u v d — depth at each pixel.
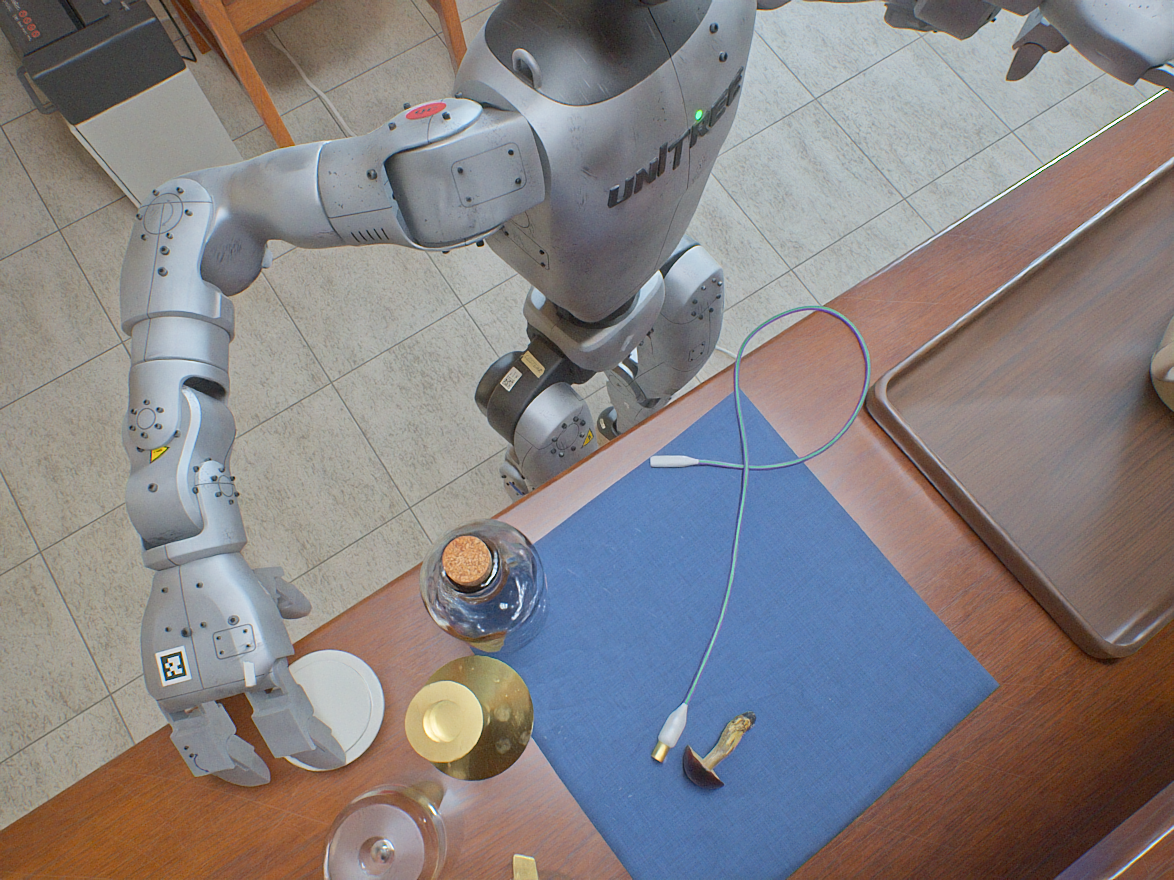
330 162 0.517
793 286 1.729
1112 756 0.617
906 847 0.598
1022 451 0.676
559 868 0.593
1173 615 0.618
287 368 1.668
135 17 1.401
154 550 0.503
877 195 1.793
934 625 0.643
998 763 0.615
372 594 0.649
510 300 1.715
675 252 0.940
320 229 0.536
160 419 0.516
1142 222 0.738
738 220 1.773
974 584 0.653
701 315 0.985
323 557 1.559
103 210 1.768
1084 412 0.686
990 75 1.884
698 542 0.660
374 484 1.601
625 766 0.612
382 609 0.644
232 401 1.647
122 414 1.637
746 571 0.654
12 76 1.863
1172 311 0.713
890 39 1.911
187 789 0.606
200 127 1.633
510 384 0.901
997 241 0.740
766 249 1.753
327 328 1.694
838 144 1.829
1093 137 0.773
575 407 0.908
